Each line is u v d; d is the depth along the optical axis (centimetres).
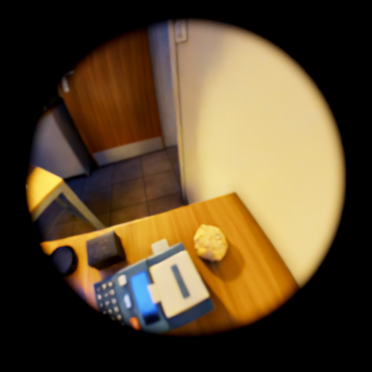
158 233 29.4
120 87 120.6
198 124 50.0
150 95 135.5
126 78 117.6
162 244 26.4
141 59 111.9
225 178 40.3
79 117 122.1
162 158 171.2
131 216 115.8
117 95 124.0
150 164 163.9
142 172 154.5
